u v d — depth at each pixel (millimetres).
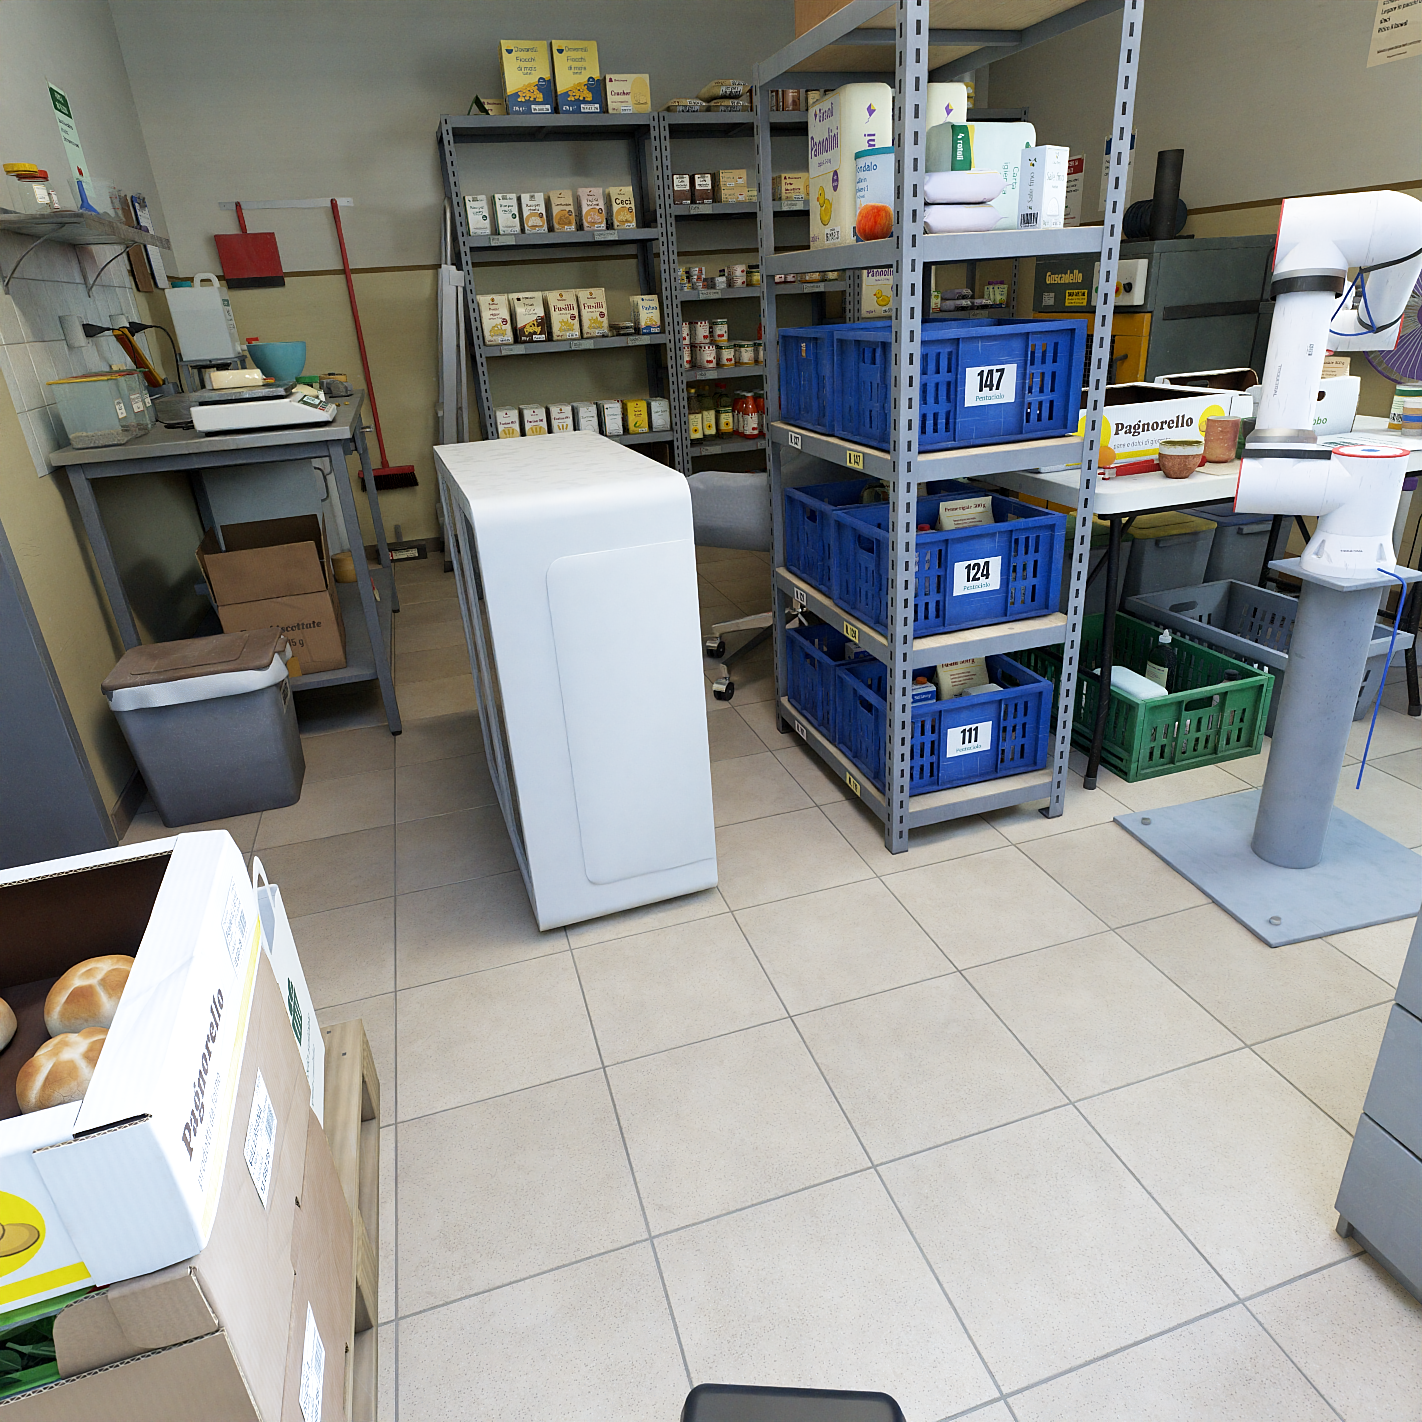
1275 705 2483
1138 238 3818
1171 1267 1215
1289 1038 1558
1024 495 4282
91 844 2293
